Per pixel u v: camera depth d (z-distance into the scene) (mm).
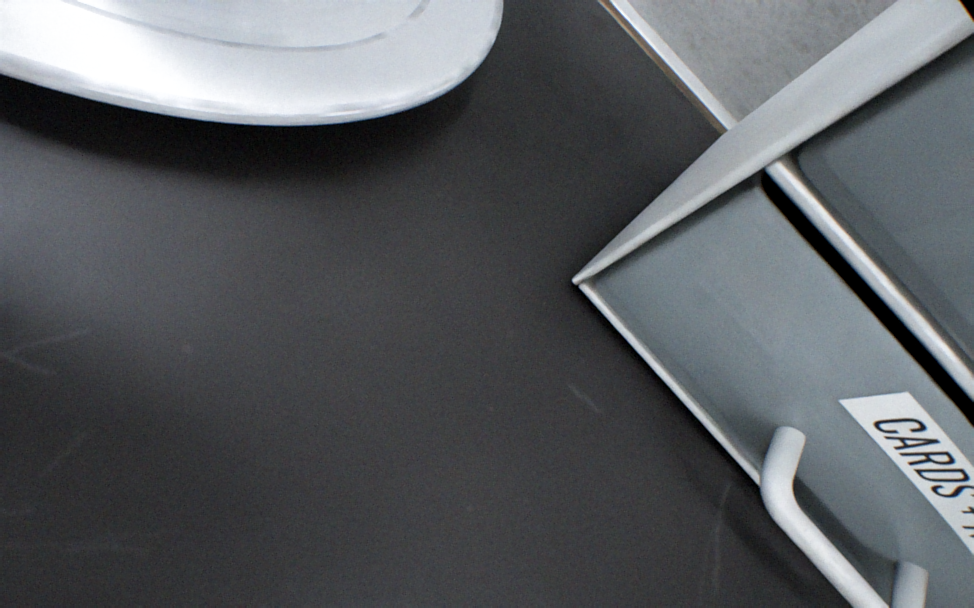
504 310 164
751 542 172
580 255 192
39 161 118
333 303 137
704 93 308
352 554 114
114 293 114
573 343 172
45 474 95
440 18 180
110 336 110
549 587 132
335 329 135
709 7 283
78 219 117
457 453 136
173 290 120
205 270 125
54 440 98
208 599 99
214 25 136
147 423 106
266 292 130
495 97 209
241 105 123
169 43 125
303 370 126
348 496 119
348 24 161
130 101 112
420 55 165
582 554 140
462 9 187
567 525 142
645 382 180
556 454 150
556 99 229
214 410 113
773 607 164
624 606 140
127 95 111
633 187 228
